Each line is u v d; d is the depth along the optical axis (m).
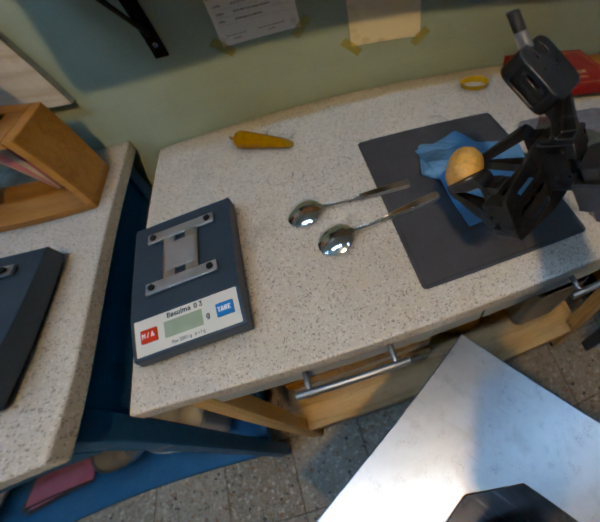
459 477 0.427
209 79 0.577
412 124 0.635
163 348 0.373
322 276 0.458
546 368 1.200
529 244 0.476
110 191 0.516
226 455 0.882
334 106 0.679
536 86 0.222
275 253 0.481
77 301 0.398
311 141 0.617
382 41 0.640
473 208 0.331
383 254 0.475
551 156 0.262
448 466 0.436
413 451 0.449
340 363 0.506
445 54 0.711
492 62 0.764
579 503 0.399
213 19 0.498
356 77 0.691
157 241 0.450
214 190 0.558
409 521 0.398
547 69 0.217
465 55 0.728
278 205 0.532
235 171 0.582
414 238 0.487
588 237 0.482
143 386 0.374
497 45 0.728
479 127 0.624
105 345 0.434
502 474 0.426
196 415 0.942
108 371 0.425
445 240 0.483
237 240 0.477
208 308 0.398
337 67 0.658
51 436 0.309
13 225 0.468
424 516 0.401
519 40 0.215
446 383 0.502
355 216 0.514
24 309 0.359
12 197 0.500
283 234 0.499
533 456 0.437
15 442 0.308
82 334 0.373
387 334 0.412
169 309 0.395
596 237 0.482
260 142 0.596
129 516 0.947
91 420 0.368
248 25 0.526
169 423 0.506
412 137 0.611
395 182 0.540
